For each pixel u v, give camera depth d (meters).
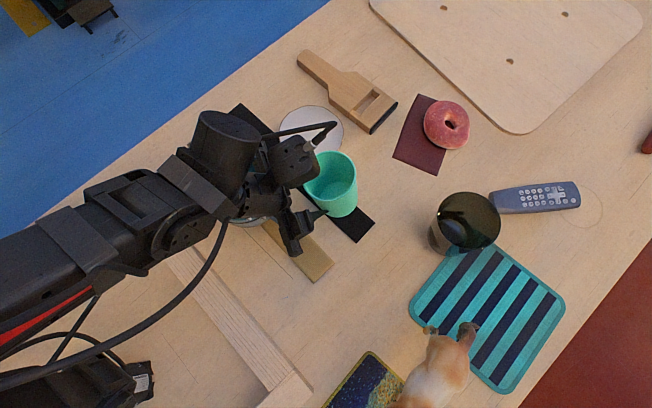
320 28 0.671
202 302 0.492
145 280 0.530
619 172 0.584
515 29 0.660
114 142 1.536
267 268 0.536
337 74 0.617
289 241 0.399
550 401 1.238
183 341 0.504
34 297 0.192
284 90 0.630
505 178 0.580
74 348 0.501
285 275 0.533
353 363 0.496
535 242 0.548
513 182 0.578
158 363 0.496
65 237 0.217
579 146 0.598
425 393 0.374
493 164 0.588
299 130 0.325
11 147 1.528
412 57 0.652
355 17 0.679
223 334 0.480
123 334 0.197
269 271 0.534
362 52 0.655
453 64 0.636
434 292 0.521
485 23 0.664
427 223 0.557
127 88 1.618
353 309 0.518
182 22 1.732
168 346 0.502
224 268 0.535
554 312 0.513
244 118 0.608
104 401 0.364
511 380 0.486
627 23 0.665
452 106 0.589
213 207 0.298
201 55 1.674
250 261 0.539
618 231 0.554
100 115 1.576
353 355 0.499
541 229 0.555
